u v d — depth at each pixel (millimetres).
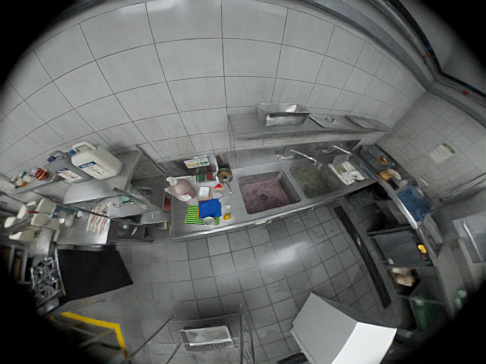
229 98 613
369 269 1161
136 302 761
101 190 476
